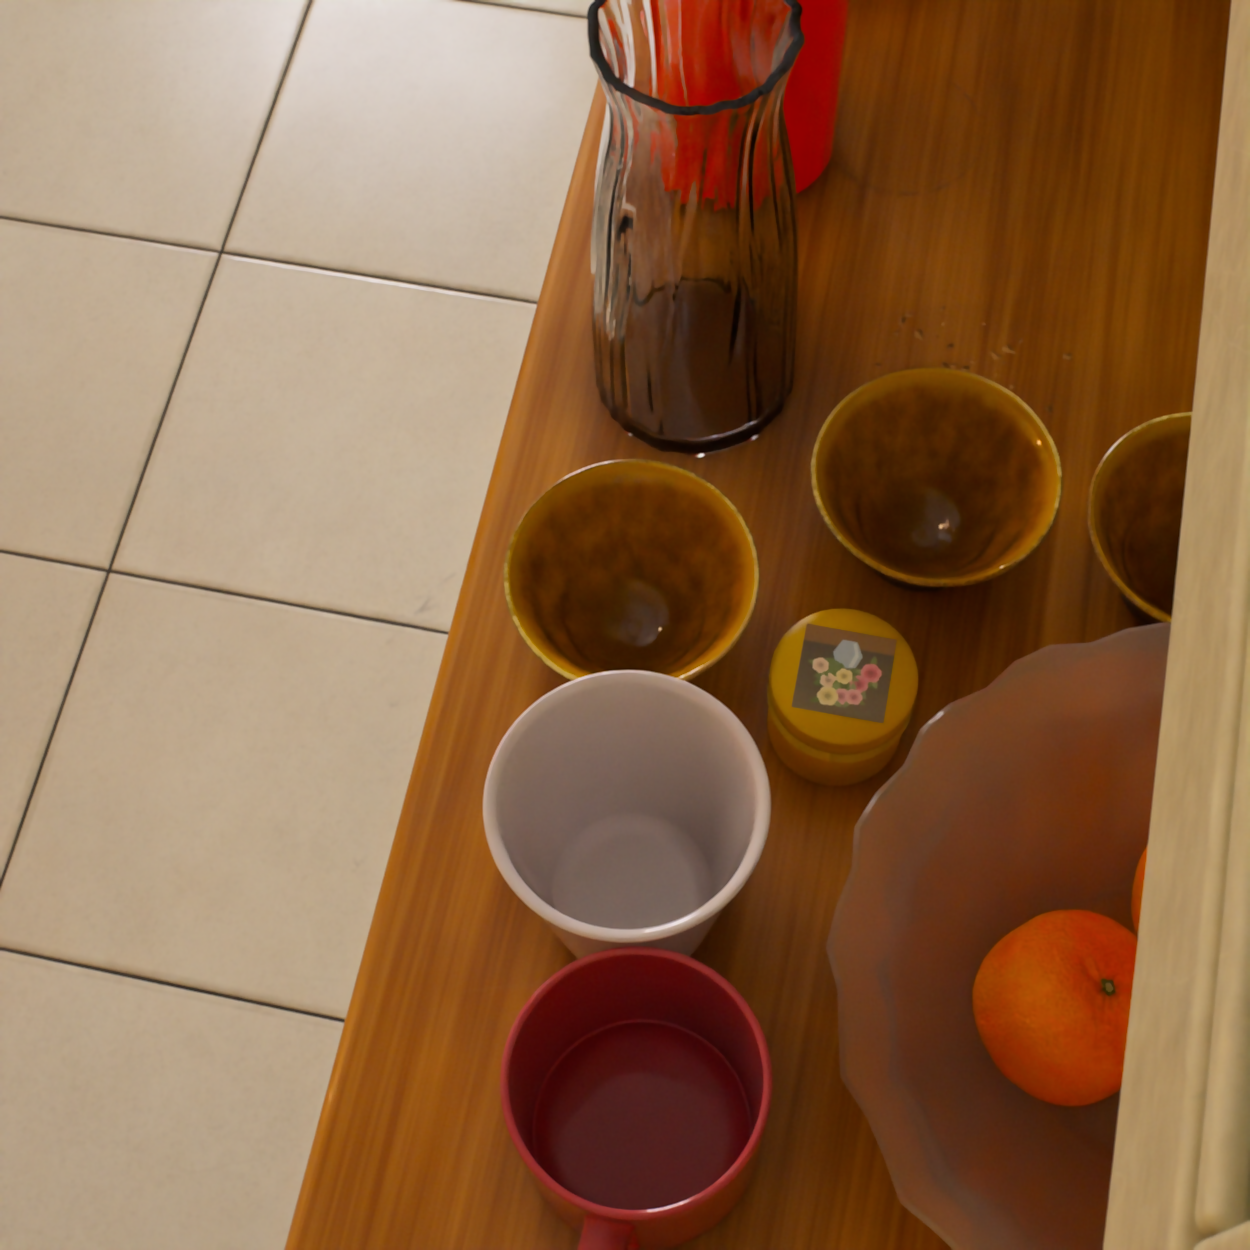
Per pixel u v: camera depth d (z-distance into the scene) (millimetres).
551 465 754
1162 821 329
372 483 1758
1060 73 826
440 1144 650
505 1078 561
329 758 1651
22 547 1741
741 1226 636
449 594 1710
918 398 706
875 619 670
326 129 1922
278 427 1784
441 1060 661
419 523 1740
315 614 1706
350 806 1632
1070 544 734
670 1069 654
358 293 1842
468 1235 637
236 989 1571
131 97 1946
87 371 1814
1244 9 394
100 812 1636
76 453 1779
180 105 1940
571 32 1964
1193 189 800
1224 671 300
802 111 750
